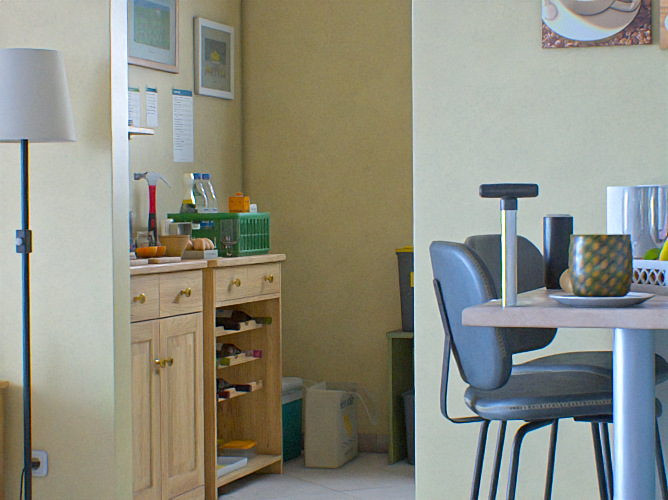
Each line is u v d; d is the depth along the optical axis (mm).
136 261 5456
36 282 5112
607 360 4245
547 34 4593
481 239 4260
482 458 3771
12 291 5138
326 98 7352
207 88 7028
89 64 5039
